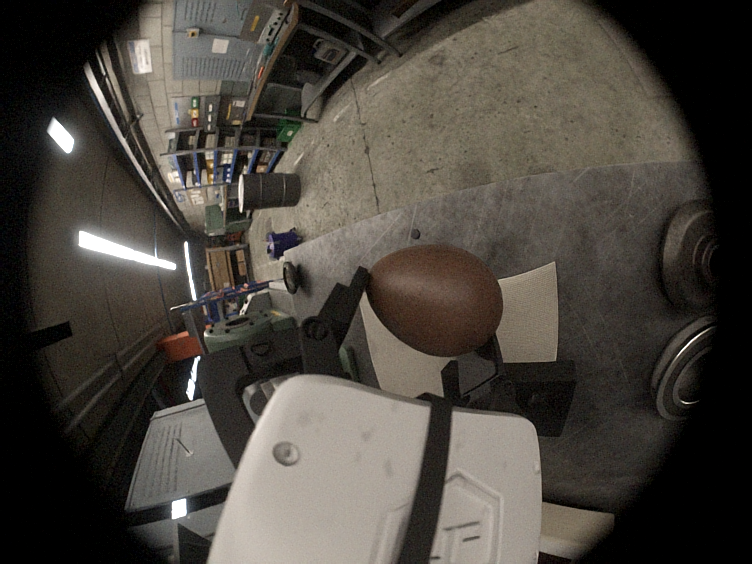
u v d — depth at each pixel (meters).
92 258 0.565
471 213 0.142
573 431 0.073
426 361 0.206
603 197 0.058
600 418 0.055
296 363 0.065
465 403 0.143
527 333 0.119
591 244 0.073
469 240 0.149
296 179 2.134
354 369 0.323
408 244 0.197
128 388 0.716
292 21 0.416
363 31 0.572
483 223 0.137
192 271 6.171
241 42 0.609
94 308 0.540
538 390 0.091
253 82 0.914
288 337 0.066
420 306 0.079
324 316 0.079
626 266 0.051
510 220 0.119
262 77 0.802
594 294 0.074
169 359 1.924
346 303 0.078
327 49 0.851
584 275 0.080
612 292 0.062
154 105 0.645
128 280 1.315
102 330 0.601
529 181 0.099
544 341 0.108
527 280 0.116
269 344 0.060
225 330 0.547
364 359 0.301
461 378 0.099
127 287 1.266
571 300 0.090
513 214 0.116
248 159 2.488
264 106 1.633
